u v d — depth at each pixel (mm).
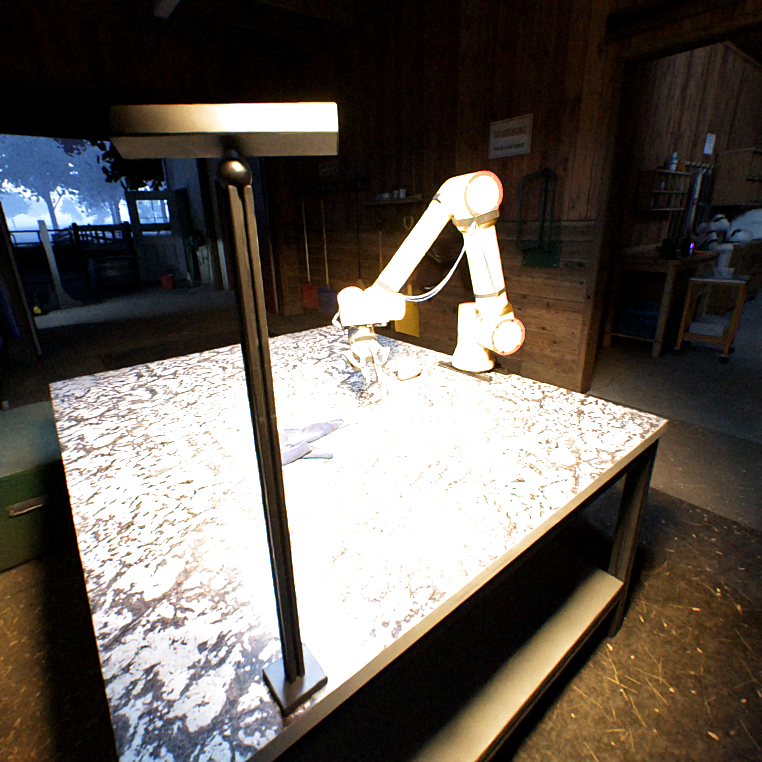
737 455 2333
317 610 616
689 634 1364
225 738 467
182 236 10271
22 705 1224
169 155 332
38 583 1645
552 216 2901
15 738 1146
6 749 1122
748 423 2671
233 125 318
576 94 2735
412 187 4027
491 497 849
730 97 4896
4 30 3743
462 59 3320
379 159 4297
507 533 752
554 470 931
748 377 3385
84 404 1362
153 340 5061
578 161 2813
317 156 5130
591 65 2632
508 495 854
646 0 2352
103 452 1068
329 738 919
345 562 701
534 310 3305
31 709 1213
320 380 1498
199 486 917
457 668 1052
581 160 2797
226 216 349
